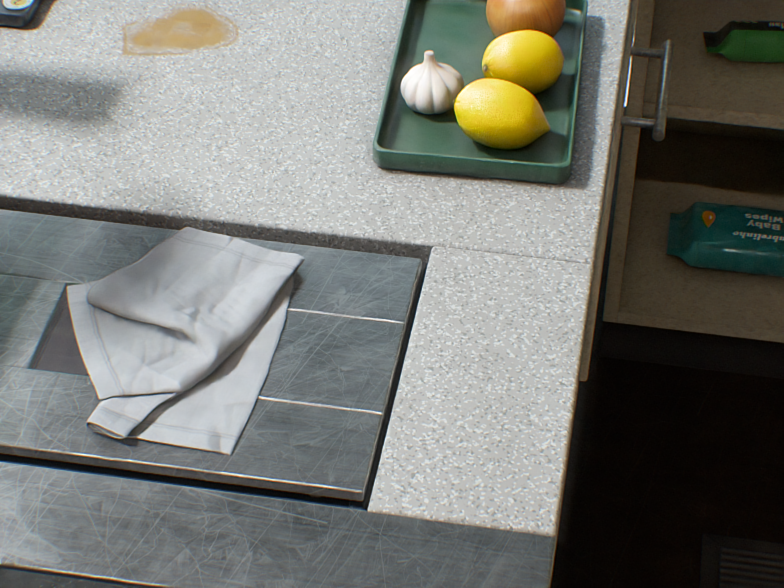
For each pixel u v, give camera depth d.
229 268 1.559
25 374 1.469
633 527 2.533
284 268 1.552
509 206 1.636
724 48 2.515
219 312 1.516
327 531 1.348
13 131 1.709
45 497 1.368
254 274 1.553
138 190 1.646
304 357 1.488
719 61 2.546
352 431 1.427
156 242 1.594
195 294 1.530
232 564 1.323
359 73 1.788
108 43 1.820
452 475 1.391
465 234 1.606
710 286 2.725
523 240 1.601
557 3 1.788
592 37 1.841
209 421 1.429
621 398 2.722
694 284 2.728
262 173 1.667
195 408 1.440
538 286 1.556
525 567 1.325
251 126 1.720
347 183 1.658
